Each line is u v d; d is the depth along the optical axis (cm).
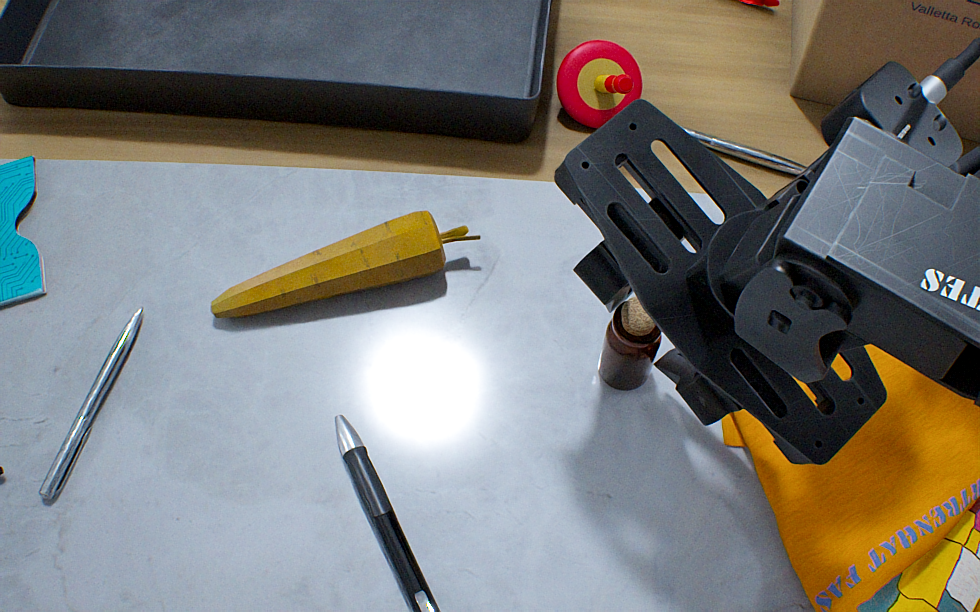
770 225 32.5
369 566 47.3
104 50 61.3
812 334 30.0
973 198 26.2
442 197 56.6
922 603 45.3
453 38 61.7
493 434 50.4
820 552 46.9
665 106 60.0
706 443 50.3
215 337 52.6
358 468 48.3
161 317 53.0
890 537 45.9
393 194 56.7
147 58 61.0
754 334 33.0
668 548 47.8
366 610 46.3
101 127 59.0
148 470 49.2
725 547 47.8
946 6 50.8
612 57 57.7
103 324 52.8
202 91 56.7
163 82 56.1
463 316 53.3
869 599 44.8
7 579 46.3
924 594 45.6
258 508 48.4
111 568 46.8
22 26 60.3
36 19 61.9
